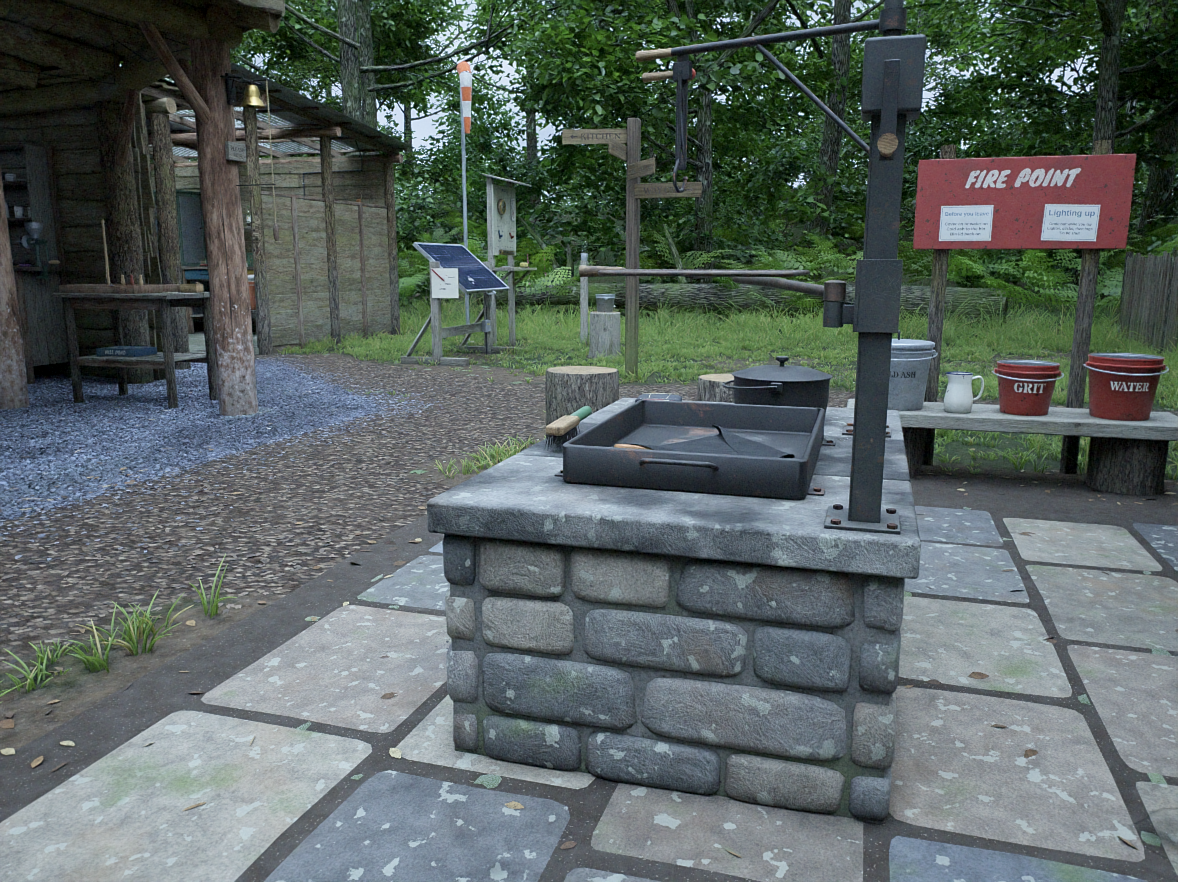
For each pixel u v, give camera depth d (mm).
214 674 2034
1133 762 1682
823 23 37251
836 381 7171
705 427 2251
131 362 5809
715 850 1427
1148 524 3228
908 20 37814
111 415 5503
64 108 6768
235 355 5439
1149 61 14596
